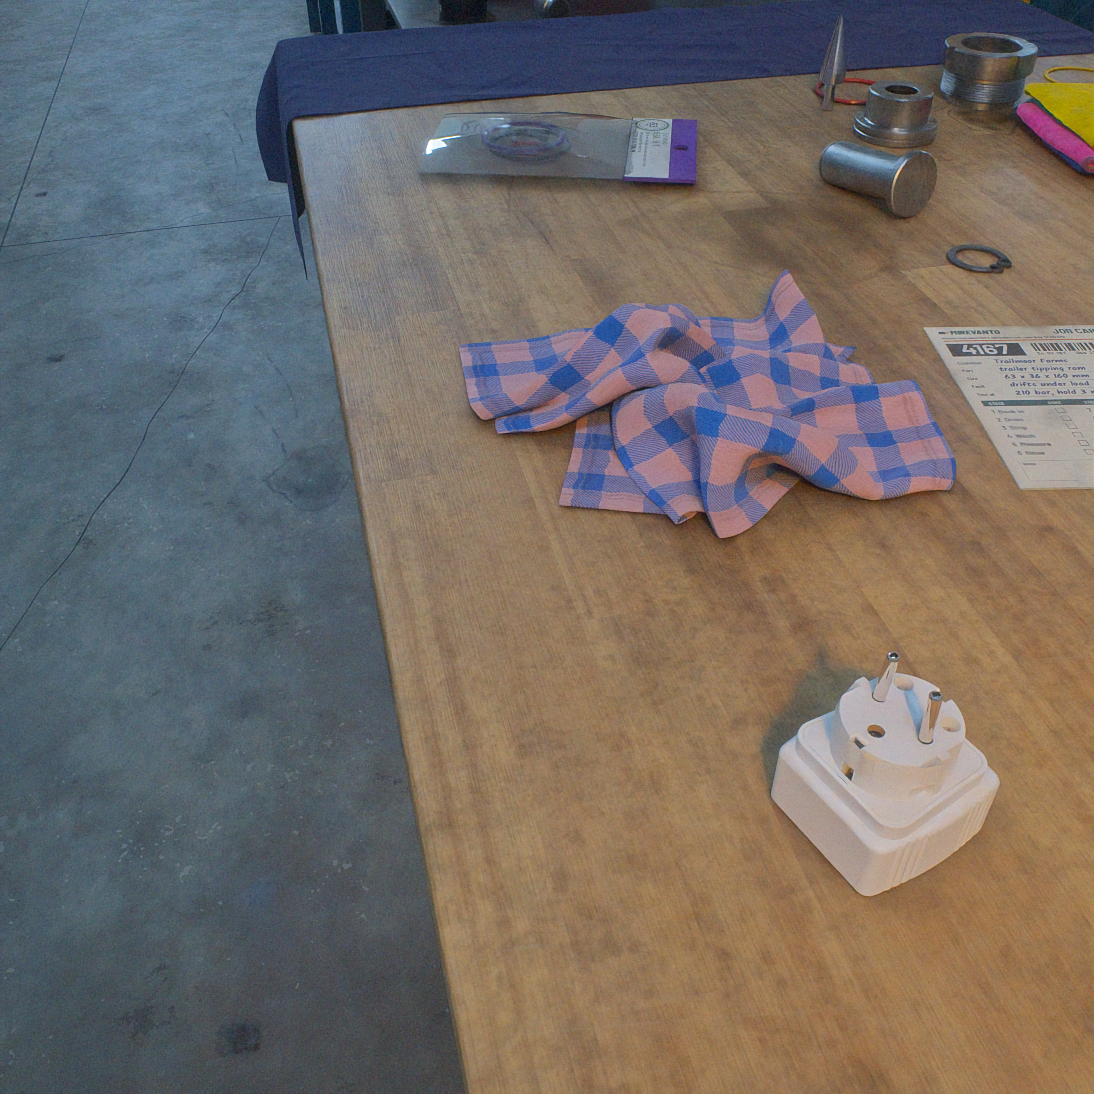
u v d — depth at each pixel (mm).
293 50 1007
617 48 1010
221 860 1339
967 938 317
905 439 503
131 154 3204
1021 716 382
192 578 1744
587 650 409
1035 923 321
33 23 4373
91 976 1222
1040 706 386
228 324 2391
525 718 384
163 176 3066
